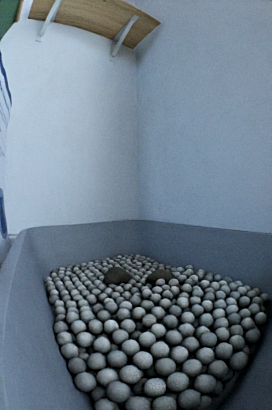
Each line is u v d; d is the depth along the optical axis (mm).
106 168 458
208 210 328
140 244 432
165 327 142
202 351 92
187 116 349
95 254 382
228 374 69
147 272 299
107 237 411
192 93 324
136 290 232
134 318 157
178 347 100
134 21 318
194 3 203
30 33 227
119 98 469
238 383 60
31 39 239
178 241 334
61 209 384
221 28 193
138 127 516
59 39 298
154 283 246
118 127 475
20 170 313
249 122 229
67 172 389
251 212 249
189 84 325
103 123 442
